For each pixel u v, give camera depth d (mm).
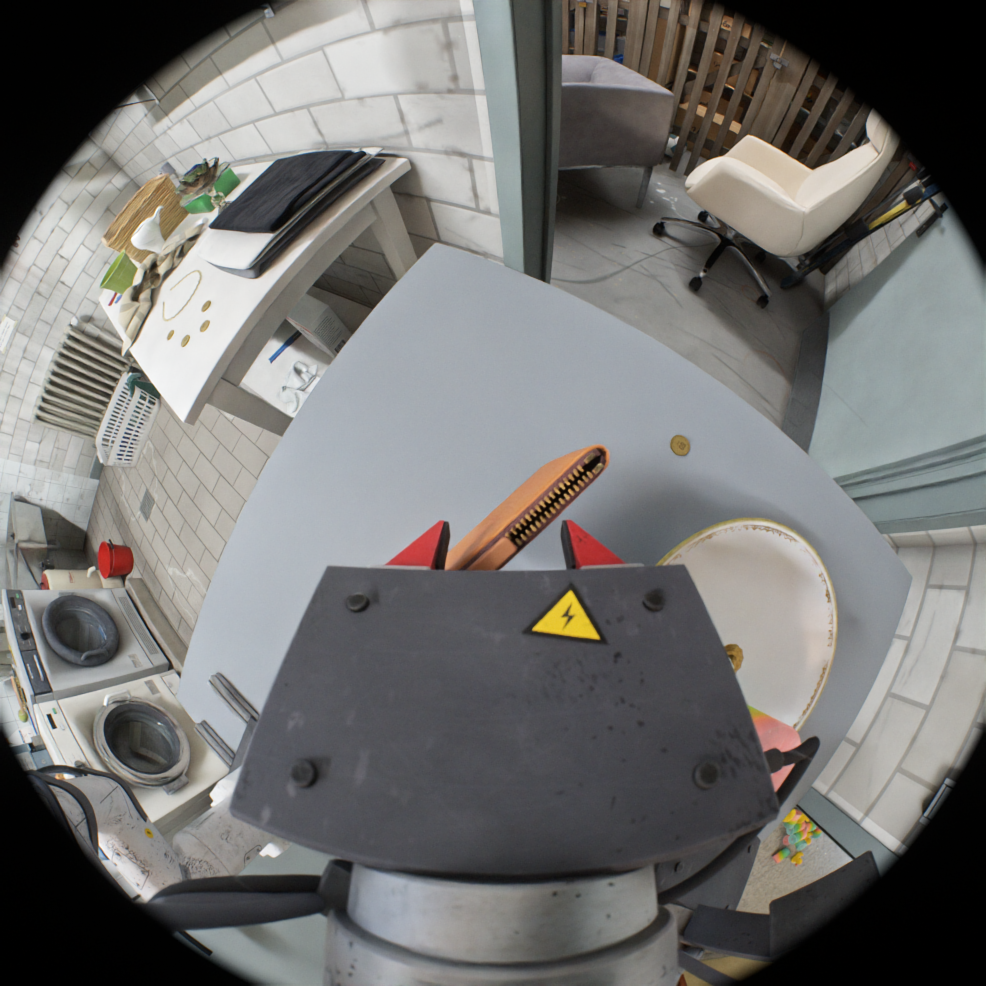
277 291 402
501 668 71
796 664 221
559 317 383
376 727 59
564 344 377
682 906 68
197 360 385
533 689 67
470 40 158
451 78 228
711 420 350
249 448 1313
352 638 78
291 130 373
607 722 59
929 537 333
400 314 403
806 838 726
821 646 210
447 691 67
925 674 230
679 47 707
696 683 63
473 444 371
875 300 578
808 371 1003
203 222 450
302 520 379
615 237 1292
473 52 178
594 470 144
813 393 925
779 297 1185
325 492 380
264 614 369
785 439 338
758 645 233
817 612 217
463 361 385
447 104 278
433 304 401
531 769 52
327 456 386
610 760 52
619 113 740
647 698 62
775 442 339
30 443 780
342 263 955
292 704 61
